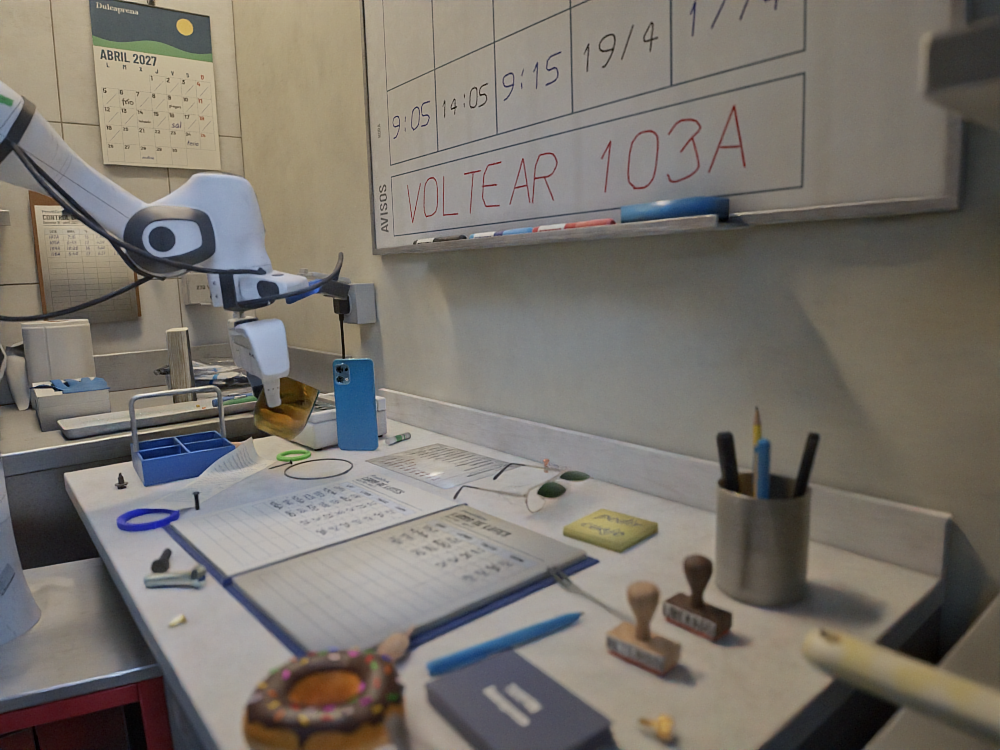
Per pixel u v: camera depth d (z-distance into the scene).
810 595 0.587
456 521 0.771
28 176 0.812
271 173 1.759
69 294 1.656
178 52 1.760
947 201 0.563
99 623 0.829
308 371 1.665
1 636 0.780
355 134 1.386
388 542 0.716
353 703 0.402
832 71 0.627
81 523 1.194
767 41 0.673
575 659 0.505
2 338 1.587
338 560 0.673
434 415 1.249
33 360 1.485
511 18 0.960
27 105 0.776
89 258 1.677
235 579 0.636
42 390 1.340
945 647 0.624
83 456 1.183
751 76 0.691
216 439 1.088
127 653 0.759
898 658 0.345
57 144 0.831
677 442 0.844
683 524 0.765
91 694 0.711
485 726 0.410
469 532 0.737
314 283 0.970
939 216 0.587
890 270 0.625
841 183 0.635
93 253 1.681
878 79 0.597
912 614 0.561
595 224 0.820
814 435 0.563
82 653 0.760
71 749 1.213
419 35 1.140
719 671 0.482
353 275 1.466
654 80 0.785
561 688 0.446
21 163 0.787
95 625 0.824
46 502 1.155
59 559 1.176
